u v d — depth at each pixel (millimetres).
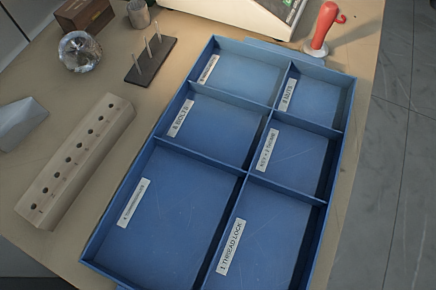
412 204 1247
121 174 391
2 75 487
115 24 543
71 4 478
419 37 1797
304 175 383
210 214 360
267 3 465
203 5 500
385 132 1435
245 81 462
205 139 411
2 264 661
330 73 438
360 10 560
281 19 466
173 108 419
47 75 482
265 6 460
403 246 1158
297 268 327
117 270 327
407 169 1333
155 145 402
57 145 414
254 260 332
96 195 376
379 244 1167
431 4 1967
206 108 437
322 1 572
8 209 366
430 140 1409
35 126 429
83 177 372
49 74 483
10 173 392
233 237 345
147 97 454
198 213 360
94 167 387
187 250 339
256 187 376
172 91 459
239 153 400
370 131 1439
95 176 390
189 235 347
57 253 339
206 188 376
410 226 1199
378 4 572
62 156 366
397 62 1677
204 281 299
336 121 424
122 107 402
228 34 522
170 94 456
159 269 328
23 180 387
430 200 1253
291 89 453
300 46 506
